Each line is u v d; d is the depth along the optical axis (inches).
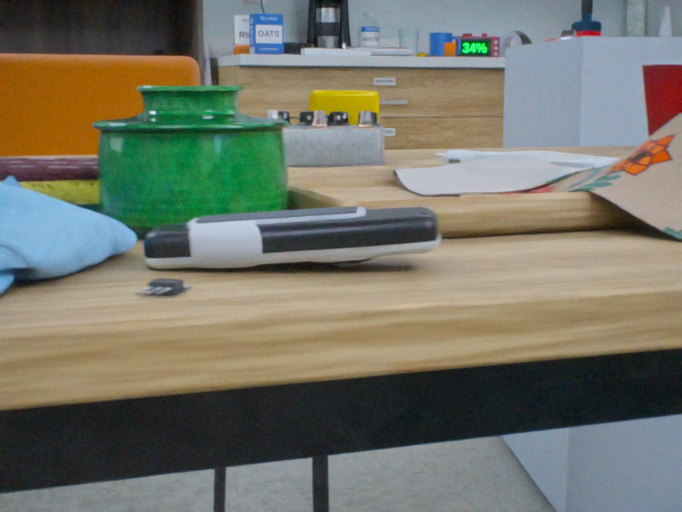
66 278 15.41
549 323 14.49
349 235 15.56
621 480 76.39
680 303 15.16
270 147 19.53
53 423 13.86
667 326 15.14
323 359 13.46
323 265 16.61
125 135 18.94
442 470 87.27
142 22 133.98
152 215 18.86
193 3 124.57
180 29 133.93
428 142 124.25
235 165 18.92
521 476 85.99
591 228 20.64
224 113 19.64
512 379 16.07
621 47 71.49
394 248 15.66
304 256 15.70
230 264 15.76
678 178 20.34
